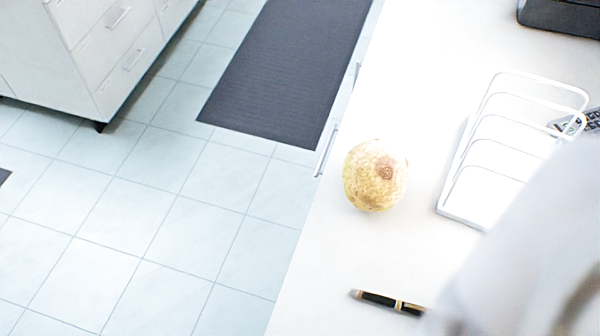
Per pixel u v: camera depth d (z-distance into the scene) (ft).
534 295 0.714
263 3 8.756
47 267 5.791
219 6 8.726
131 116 7.194
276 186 6.417
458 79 3.316
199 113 7.195
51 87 6.404
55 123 7.138
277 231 6.022
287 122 7.025
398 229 2.645
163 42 7.547
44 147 6.875
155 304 5.501
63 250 5.919
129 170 6.612
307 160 6.661
